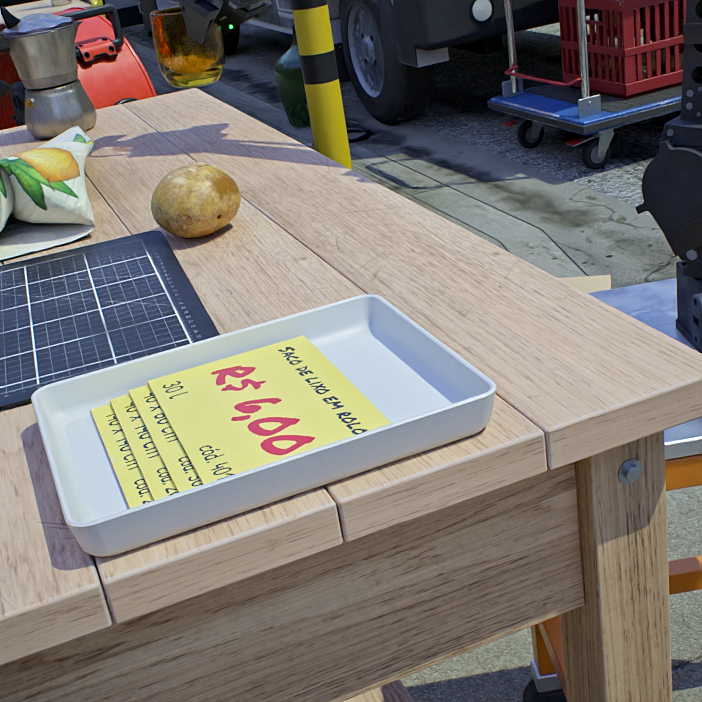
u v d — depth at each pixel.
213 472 0.526
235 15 1.253
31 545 0.516
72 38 1.386
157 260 0.873
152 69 6.816
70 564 0.496
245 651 0.570
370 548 0.577
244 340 0.658
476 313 0.689
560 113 3.425
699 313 0.924
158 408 0.606
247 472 0.499
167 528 0.496
